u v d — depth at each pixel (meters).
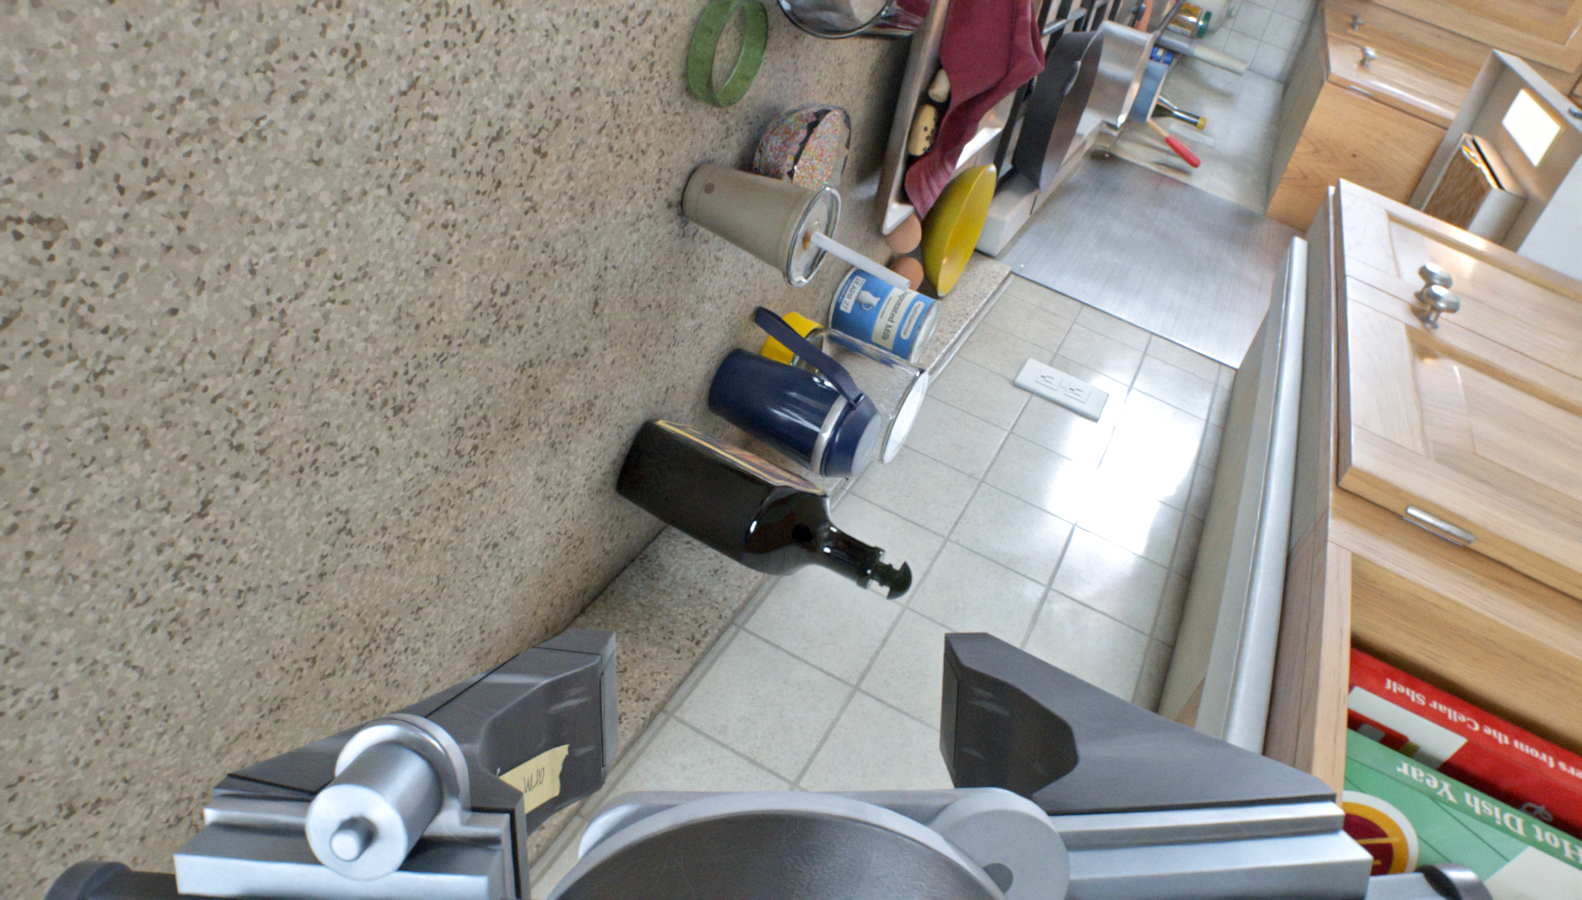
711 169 0.623
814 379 0.803
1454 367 0.743
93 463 0.310
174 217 0.300
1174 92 2.570
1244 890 0.108
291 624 0.447
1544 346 0.828
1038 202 1.553
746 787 0.690
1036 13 1.149
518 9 0.408
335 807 0.100
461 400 0.504
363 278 0.398
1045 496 1.020
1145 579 0.946
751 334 0.852
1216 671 0.577
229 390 0.355
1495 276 0.962
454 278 0.455
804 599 0.844
